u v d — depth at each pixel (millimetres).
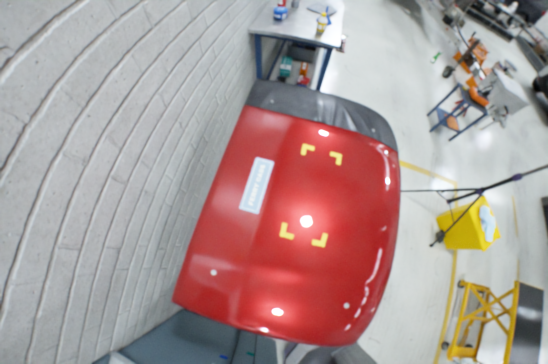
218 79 961
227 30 843
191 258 684
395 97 2066
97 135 385
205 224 716
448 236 1425
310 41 1050
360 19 2740
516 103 1200
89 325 402
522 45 3572
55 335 280
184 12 511
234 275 665
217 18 713
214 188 762
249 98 938
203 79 817
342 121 887
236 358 810
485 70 1996
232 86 1180
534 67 3336
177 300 652
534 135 2111
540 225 1510
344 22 2646
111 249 507
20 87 178
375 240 709
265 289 650
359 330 630
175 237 967
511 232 1495
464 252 1446
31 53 175
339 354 964
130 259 613
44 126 243
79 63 272
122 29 335
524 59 3407
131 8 327
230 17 813
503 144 1952
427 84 2217
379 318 1285
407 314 1281
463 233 1236
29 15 147
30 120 212
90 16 245
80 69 280
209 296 647
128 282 609
